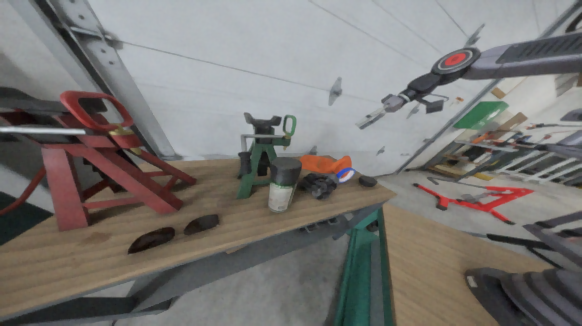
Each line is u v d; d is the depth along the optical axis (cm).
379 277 47.8
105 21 31.2
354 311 42.5
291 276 58.4
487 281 29.9
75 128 16.3
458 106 120.2
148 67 38.6
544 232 32.4
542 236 32.1
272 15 40.1
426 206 124.2
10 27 30.1
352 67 60.1
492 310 26.7
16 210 39.3
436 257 37.6
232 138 63.8
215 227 25.0
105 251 19.2
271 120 28.2
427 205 126.1
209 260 44.4
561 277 23.2
